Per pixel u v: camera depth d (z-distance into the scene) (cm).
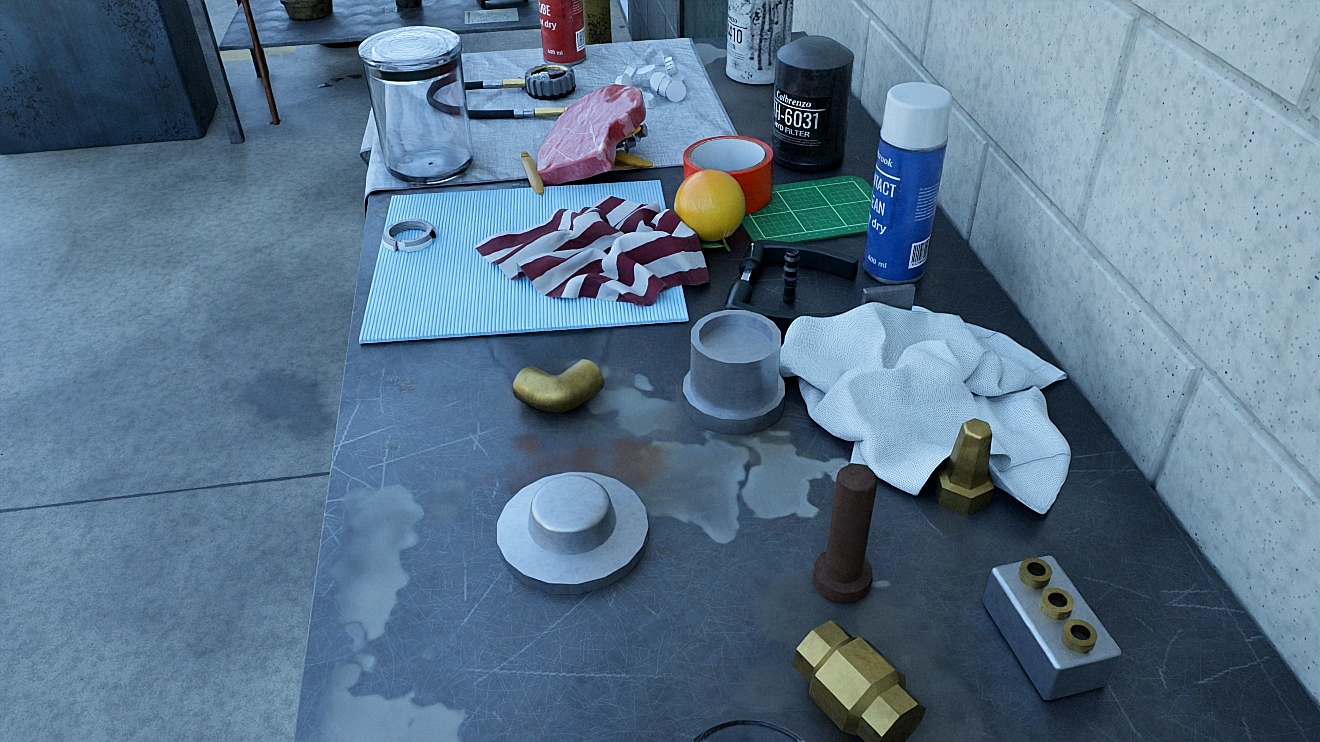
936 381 86.6
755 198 117.6
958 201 116.1
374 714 67.4
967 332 96.9
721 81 150.2
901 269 105.8
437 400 93.0
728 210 108.9
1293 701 67.4
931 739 65.6
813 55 119.4
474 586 75.9
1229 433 73.8
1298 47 63.2
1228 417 73.7
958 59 111.7
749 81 148.4
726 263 110.8
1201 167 73.7
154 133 335.1
